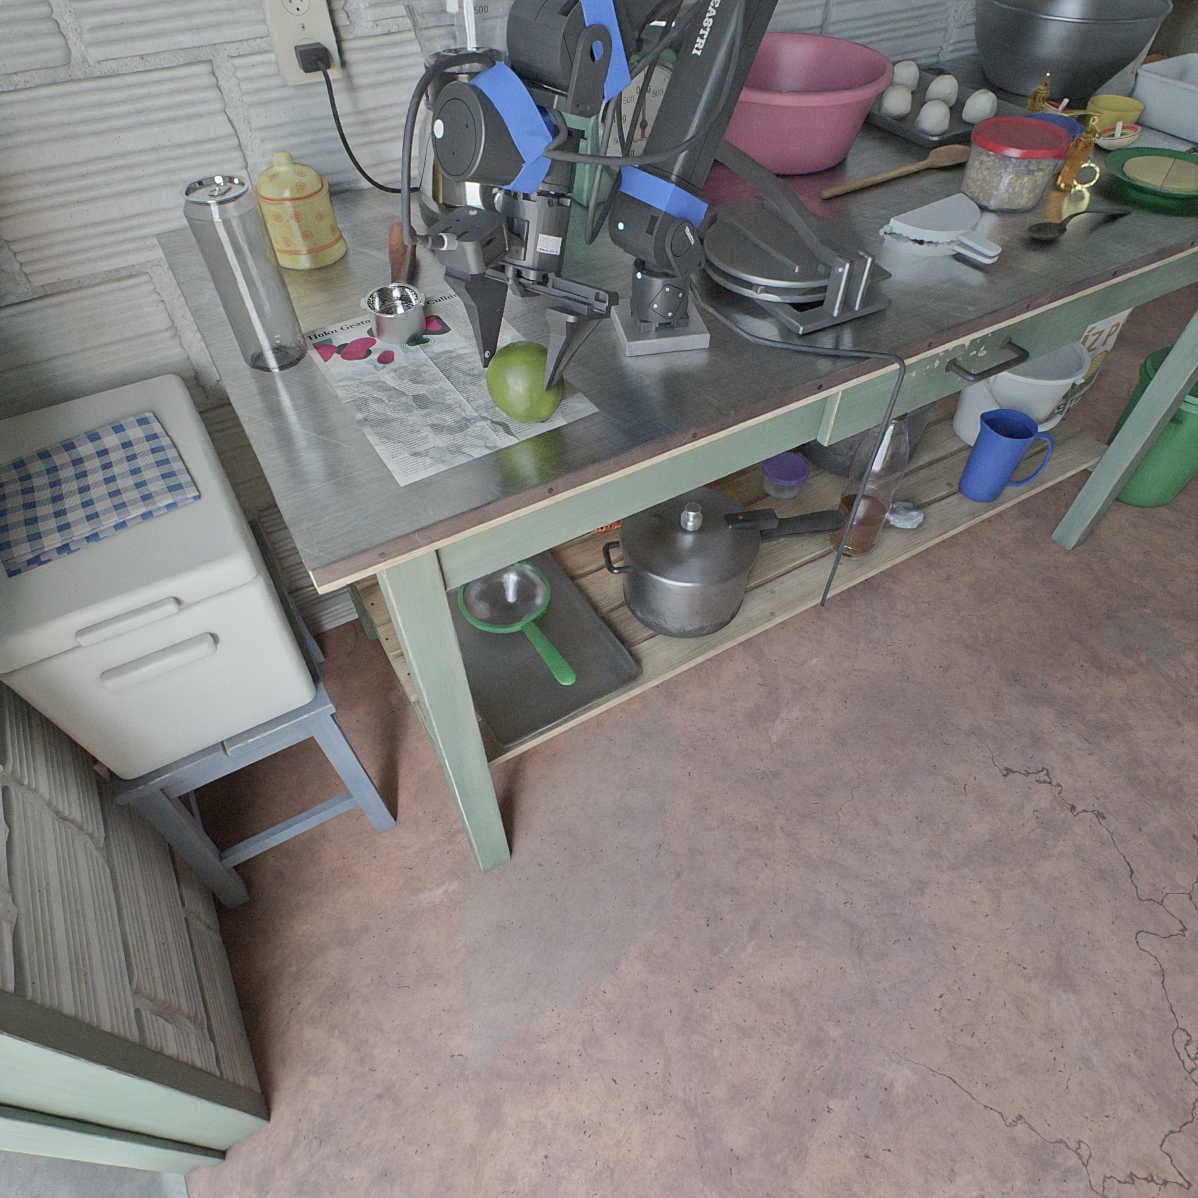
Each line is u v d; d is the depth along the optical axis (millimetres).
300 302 882
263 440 717
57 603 788
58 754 926
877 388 899
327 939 1237
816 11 1262
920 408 1450
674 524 1253
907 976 1198
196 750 1007
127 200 958
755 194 1070
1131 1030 1149
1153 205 1043
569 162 594
